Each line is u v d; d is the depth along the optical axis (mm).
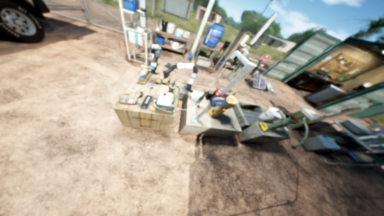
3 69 1530
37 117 1218
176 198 1052
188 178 1203
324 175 1788
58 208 818
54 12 3344
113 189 974
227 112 1618
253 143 1841
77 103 1475
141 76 1227
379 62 4331
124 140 1302
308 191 1499
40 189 859
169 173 1186
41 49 2064
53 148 1062
